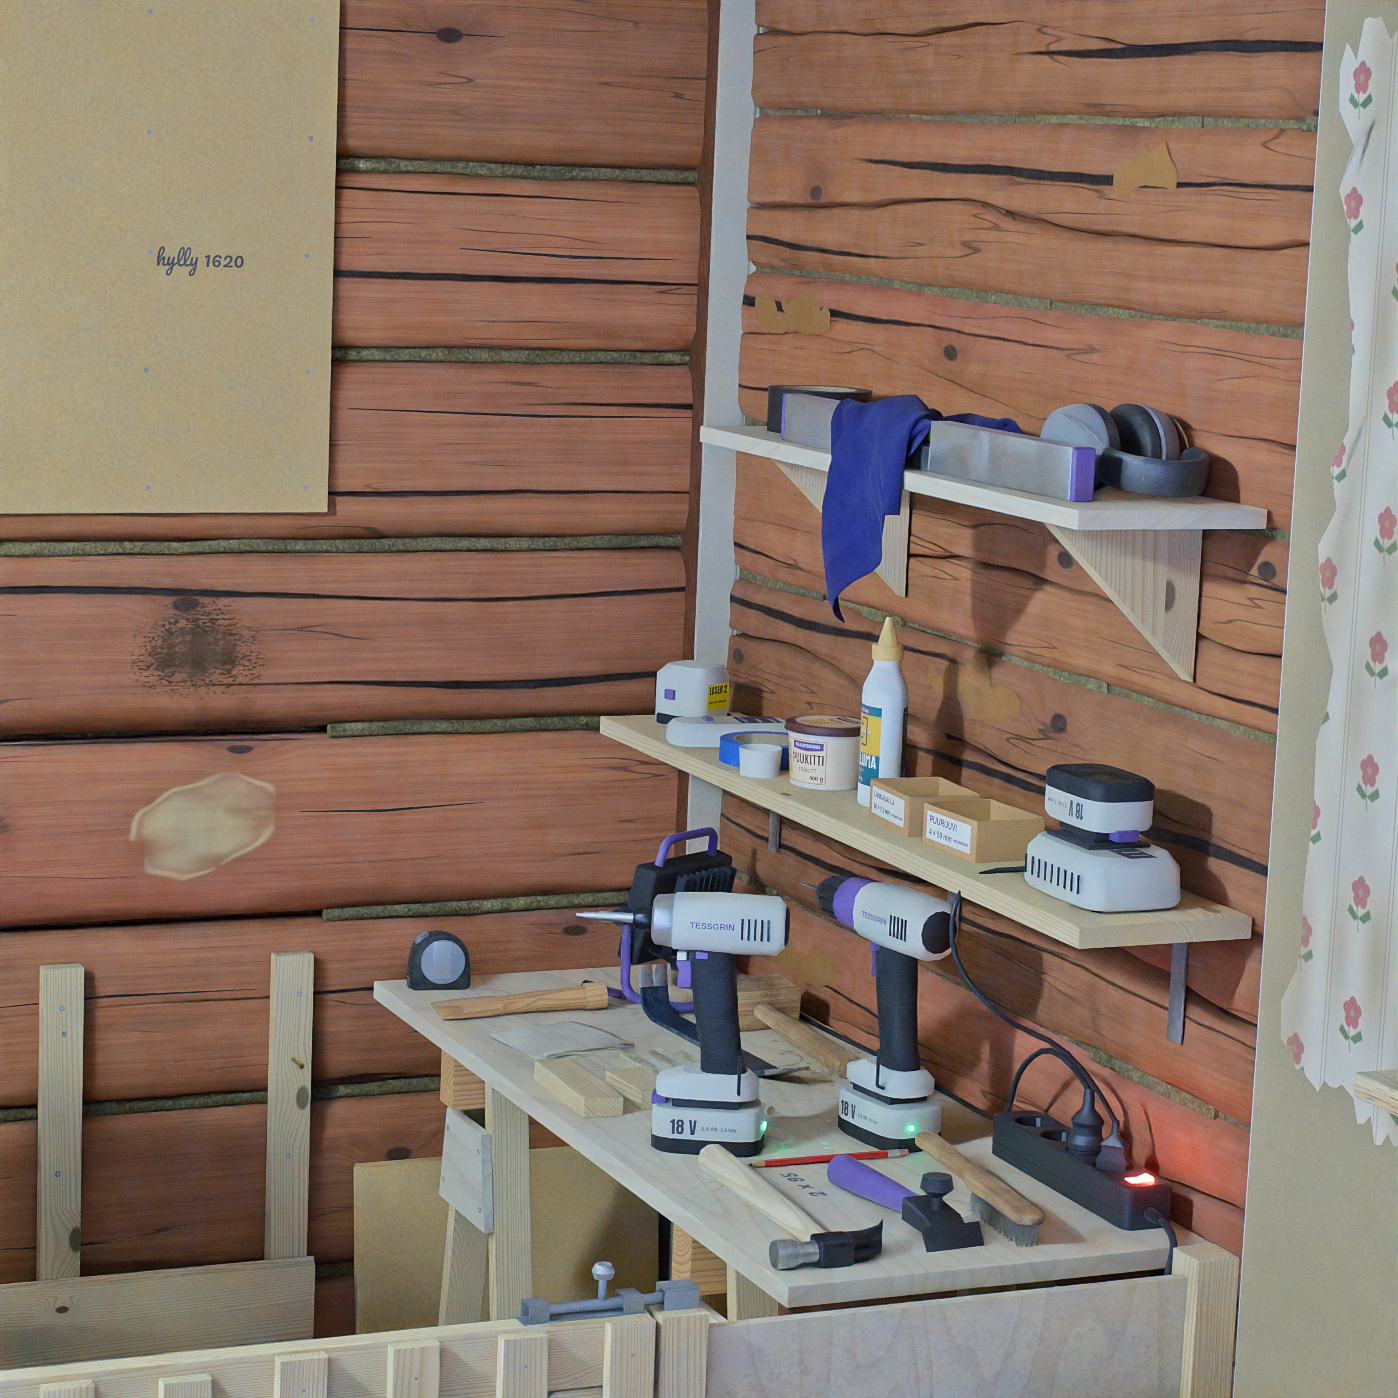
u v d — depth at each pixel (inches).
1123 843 130.25
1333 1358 122.08
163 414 160.01
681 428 170.89
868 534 138.98
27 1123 164.08
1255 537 129.16
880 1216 132.85
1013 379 144.91
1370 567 118.81
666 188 169.17
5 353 156.70
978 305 148.03
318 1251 170.22
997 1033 147.83
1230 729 131.38
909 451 137.17
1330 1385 122.29
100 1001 163.75
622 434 169.72
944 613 151.13
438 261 164.64
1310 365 121.84
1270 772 128.08
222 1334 167.27
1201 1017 132.65
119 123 157.10
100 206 157.36
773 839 167.01
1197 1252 127.67
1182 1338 127.63
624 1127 143.39
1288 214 125.97
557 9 165.00
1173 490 127.52
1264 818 128.30
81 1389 110.32
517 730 170.75
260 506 162.52
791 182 164.04
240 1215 168.24
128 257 158.23
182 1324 166.38
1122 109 136.65
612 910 174.23
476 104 164.15
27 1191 163.83
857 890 143.03
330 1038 168.66
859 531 139.50
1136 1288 126.48
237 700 164.13
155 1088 165.71
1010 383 145.14
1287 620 123.56
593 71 166.19
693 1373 119.07
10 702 159.83
